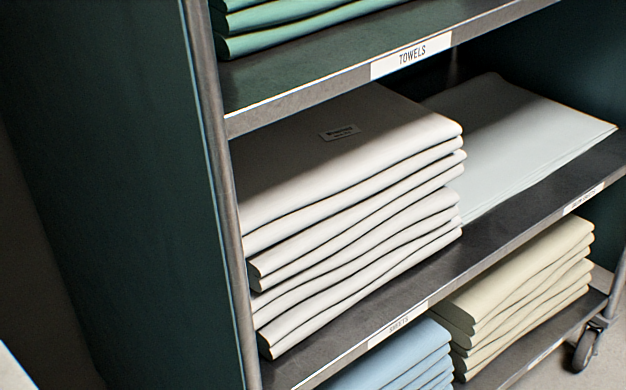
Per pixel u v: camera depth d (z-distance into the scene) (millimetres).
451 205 950
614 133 1258
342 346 854
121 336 993
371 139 848
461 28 703
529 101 1341
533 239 1306
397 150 834
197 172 553
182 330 768
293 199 755
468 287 1205
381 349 1087
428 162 881
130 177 673
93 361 1228
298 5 641
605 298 1459
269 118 583
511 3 743
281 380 813
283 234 756
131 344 970
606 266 1462
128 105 597
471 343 1194
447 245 1009
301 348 852
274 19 629
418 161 866
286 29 649
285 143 843
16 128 903
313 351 848
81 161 765
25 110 835
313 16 668
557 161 1179
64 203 898
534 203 1092
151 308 820
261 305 787
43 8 641
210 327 695
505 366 1312
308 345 855
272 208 741
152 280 769
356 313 899
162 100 542
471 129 1259
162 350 865
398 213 901
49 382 1258
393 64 657
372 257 885
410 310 906
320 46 655
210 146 537
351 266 864
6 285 1111
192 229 615
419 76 1438
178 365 841
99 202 785
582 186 1128
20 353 1188
